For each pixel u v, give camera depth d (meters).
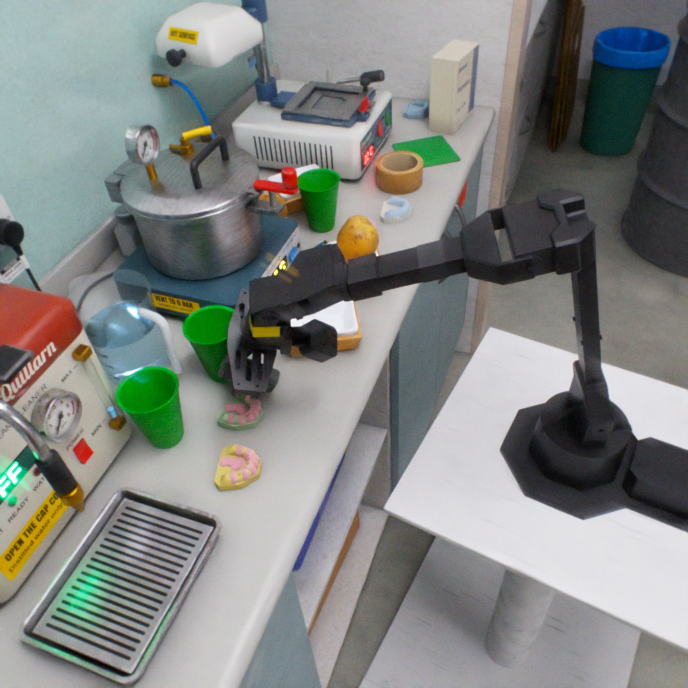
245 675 0.781
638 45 2.937
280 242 1.122
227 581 0.765
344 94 1.426
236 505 0.838
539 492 0.912
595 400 0.813
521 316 2.348
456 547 1.714
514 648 1.403
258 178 1.023
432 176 1.384
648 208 2.445
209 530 0.790
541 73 2.808
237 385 0.807
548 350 1.119
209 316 0.968
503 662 1.477
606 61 2.795
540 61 2.641
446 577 1.657
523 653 1.431
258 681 0.837
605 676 1.470
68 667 0.706
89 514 0.841
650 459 0.887
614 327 2.281
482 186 1.765
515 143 2.408
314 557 1.193
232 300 1.020
